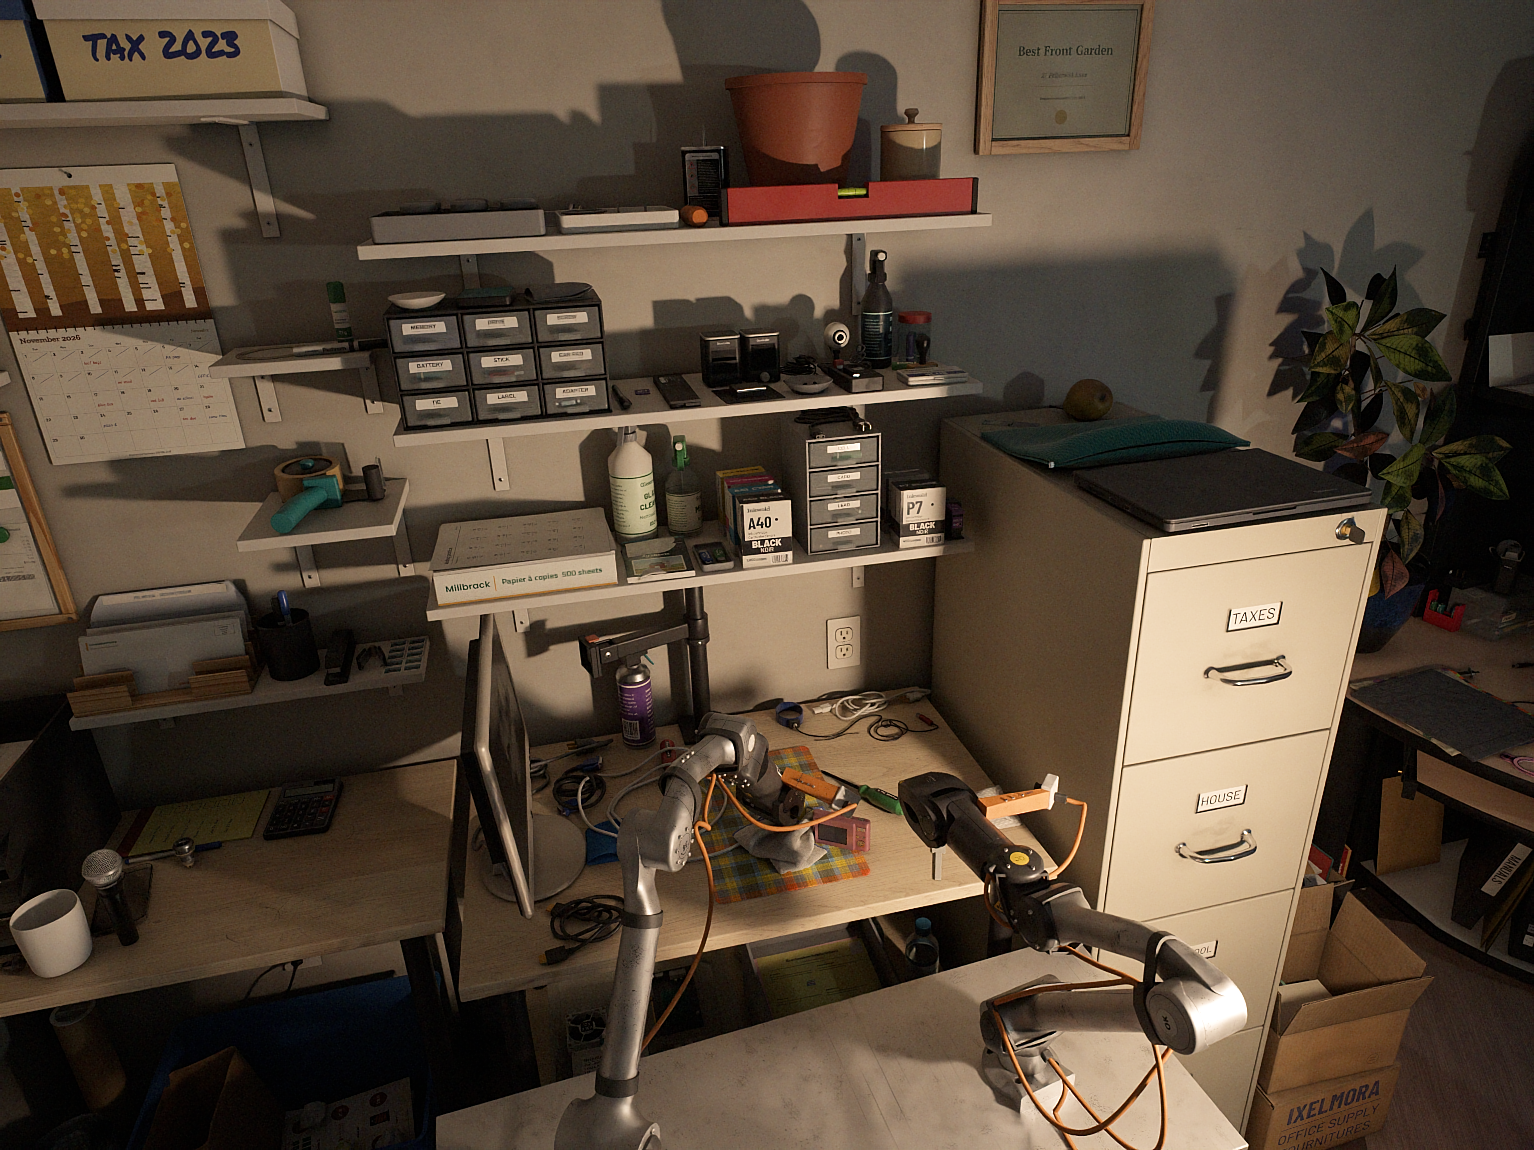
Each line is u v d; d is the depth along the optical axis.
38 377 1.497
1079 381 1.799
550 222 1.548
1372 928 1.872
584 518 1.711
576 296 1.448
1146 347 1.944
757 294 1.719
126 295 1.485
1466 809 1.839
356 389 1.619
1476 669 2.062
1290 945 1.967
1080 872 1.552
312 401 1.609
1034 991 1.167
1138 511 1.329
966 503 1.803
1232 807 1.502
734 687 2.009
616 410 1.507
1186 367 1.983
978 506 1.754
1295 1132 1.829
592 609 1.868
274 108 1.236
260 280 1.525
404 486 1.651
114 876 1.419
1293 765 1.500
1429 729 1.842
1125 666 1.352
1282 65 1.793
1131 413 1.858
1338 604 1.397
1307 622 1.396
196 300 1.510
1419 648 2.153
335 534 1.463
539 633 1.861
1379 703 1.935
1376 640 2.103
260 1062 1.947
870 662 2.067
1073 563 1.454
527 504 1.761
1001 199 1.760
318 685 1.644
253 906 1.533
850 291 1.757
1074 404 1.790
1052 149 1.726
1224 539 1.304
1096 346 1.916
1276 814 1.532
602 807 1.737
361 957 2.038
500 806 1.288
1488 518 2.226
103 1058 1.740
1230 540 1.307
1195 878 1.543
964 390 1.600
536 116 1.532
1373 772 2.376
